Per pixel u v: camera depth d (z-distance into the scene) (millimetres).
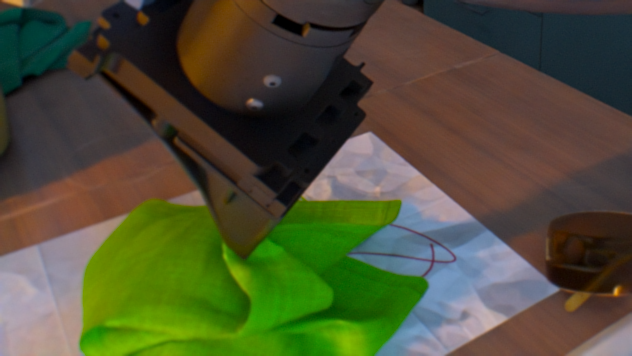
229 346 331
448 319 385
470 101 609
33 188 488
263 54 252
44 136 550
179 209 461
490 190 493
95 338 329
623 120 583
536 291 405
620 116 589
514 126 572
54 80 635
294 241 384
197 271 356
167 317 324
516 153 536
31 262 421
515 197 486
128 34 275
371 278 409
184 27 271
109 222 456
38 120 571
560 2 206
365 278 409
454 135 559
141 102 297
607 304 397
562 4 206
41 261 422
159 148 536
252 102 267
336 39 256
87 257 426
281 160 271
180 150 310
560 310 392
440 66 671
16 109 587
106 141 544
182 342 328
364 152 534
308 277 352
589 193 491
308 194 486
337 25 249
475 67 670
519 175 510
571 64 2110
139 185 493
